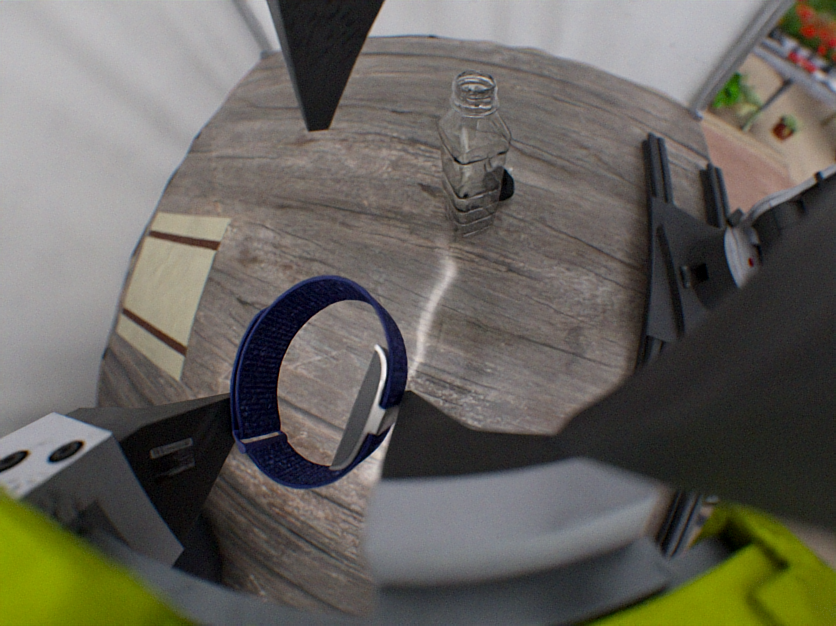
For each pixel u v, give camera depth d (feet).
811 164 3.083
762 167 3.313
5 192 0.491
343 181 1.210
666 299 0.809
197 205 1.347
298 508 0.918
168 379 1.121
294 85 0.183
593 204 1.044
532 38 1.265
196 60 1.219
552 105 1.190
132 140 1.078
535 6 1.036
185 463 0.179
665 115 1.113
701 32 0.687
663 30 0.797
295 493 0.934
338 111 1.341
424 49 1.415
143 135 1.129
